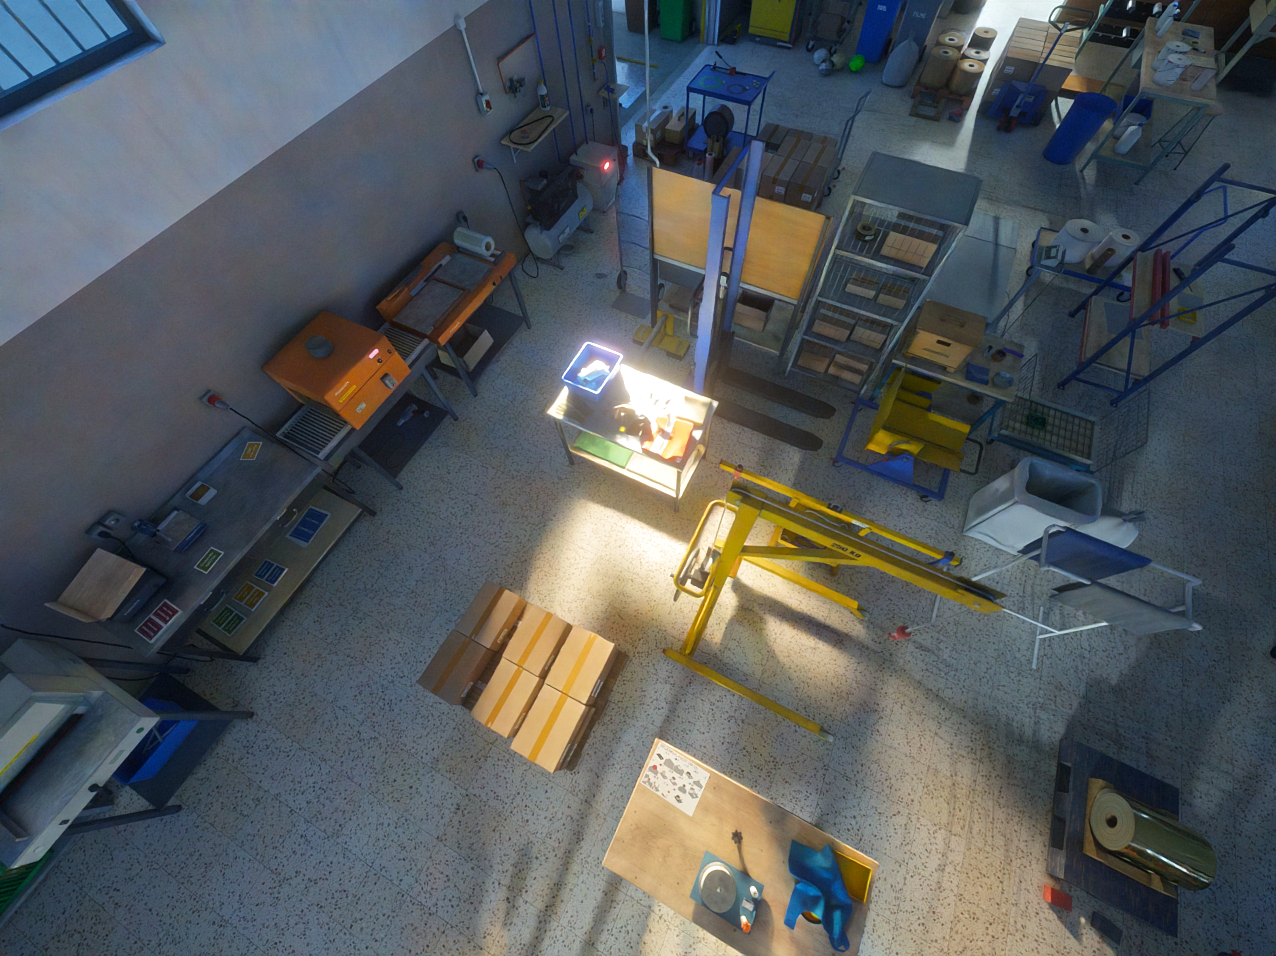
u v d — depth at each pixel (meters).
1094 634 3.505
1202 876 2.531
